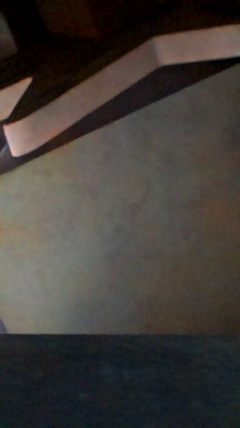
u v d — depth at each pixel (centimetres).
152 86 26.5
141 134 27.5
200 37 17.8
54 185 27.3
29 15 24.7
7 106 20.4
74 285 28.0
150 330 28.6
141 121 27.4
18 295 27.7
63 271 27.8
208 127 27.8
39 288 27.8
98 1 20.8
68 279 27.9
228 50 17.3
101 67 18.2
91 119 26.5
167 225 28.1
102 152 27.4
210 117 27.7
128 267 28.1
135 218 27.9
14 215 27.3
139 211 27.9
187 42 18.1
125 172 27.6
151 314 28.5
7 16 24.6
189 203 28.1
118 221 27.8
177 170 27.8
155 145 27.6
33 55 22.9
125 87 18.4
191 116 27.6
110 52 19.2
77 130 26.6
